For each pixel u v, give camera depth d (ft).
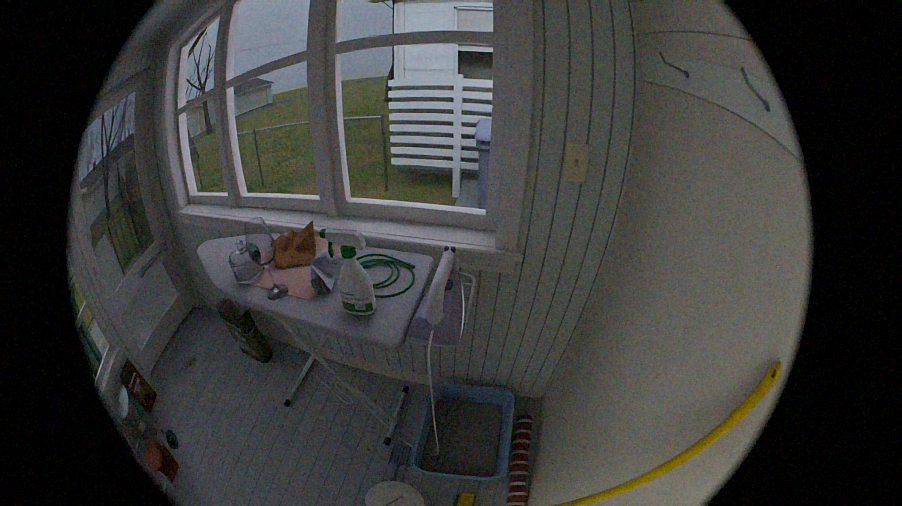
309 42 2.460
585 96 2.051
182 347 4.485
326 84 2.741
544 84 2.098
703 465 0.350
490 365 4.124
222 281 2.570
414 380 4.764
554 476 2.348
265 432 3.489
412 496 2.411
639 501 0.669
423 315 2.121
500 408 4.211
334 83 2.724
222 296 5.193
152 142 3.281
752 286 0.544
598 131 2.184
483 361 4.101
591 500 0.881
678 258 1.343
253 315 5.110
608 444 1.557
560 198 2.612
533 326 3.530
